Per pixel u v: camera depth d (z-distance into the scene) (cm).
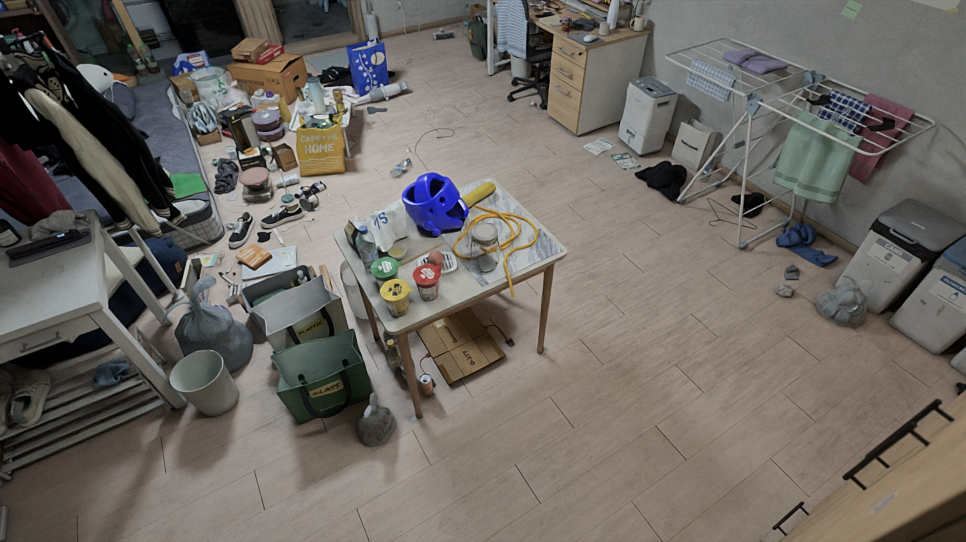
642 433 217.2
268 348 248.6
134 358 195.7
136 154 202.9
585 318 263.1
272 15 472.0
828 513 125.3
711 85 280.8
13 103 184.5
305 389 200.7
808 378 237.3
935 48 230.2
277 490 199.3
